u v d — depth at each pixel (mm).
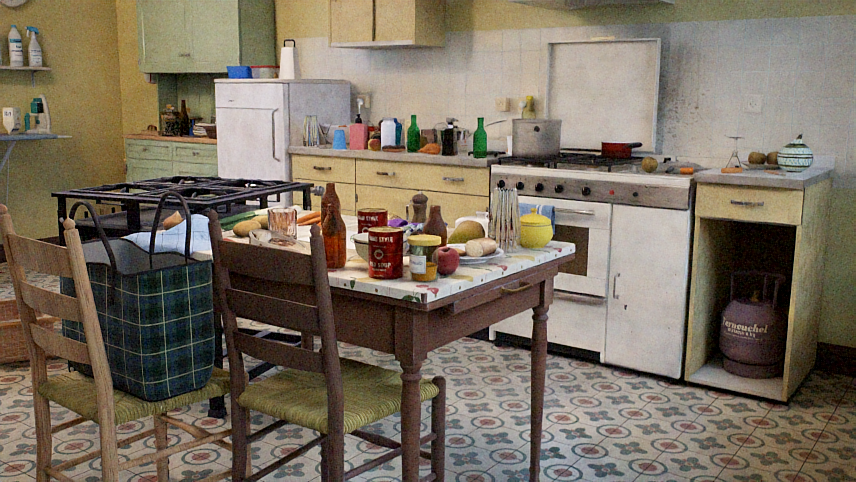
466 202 3792
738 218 3087
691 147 3731
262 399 1937
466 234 2219
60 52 5742
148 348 1864
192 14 5137
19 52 5402
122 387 1962
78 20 5825
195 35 5148
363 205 4159
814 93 3404
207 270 1955
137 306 1849
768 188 3010
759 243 3607
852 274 3414
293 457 2194
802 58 3412
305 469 2564
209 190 3197
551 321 3615
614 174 3335
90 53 5927
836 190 3406
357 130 4190
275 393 1980
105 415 1826
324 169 4242
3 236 1927
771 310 3259
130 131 6160
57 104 5766
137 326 1858
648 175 3254
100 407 1823
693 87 3689
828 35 3345
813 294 3323
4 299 3845
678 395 3233
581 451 2715
